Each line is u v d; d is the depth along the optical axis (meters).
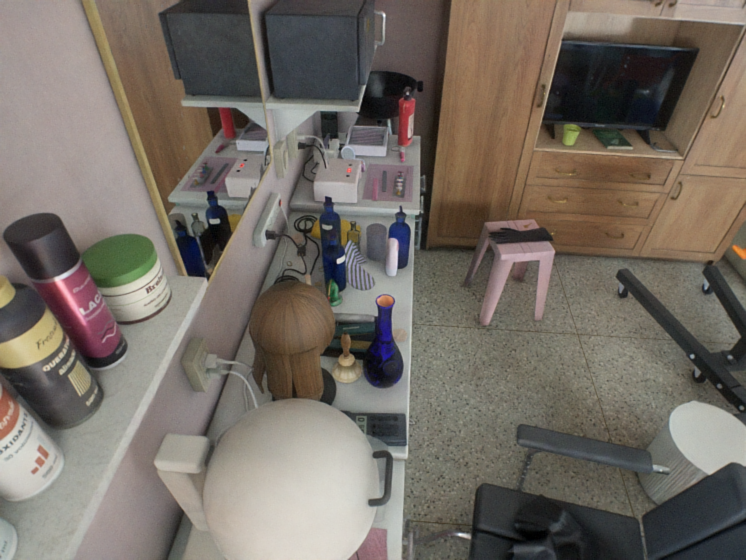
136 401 0.547
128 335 0.623
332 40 1.332
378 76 2.625
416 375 2.189
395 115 2.457
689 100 2.305
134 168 0.770
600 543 1.151
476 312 2.502
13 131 0.520
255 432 0.707
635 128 2.476
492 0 1.936
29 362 0.440
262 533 0.638
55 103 0.582
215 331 1.168
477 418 2.021
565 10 1.930
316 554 0.655
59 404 0.487
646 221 2.604
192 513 0.834
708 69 2.158
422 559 1.600
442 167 2.479
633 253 2.762
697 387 2.149
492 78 2.154
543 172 2.460
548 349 2.315
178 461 0.709
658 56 2.222
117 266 0.589
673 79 2.288
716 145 2.277
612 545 1.180
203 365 1.017
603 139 2.445
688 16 1.901
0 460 0.407
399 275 1.569
